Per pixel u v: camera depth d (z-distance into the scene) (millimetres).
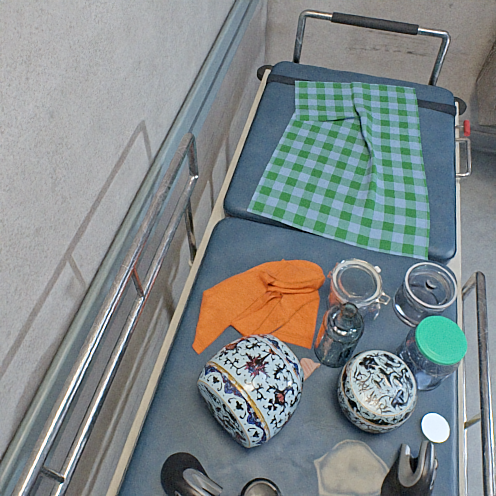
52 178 710
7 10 546
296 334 987
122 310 1116
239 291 1030
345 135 1347
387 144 1328
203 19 1256
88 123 780
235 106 1880
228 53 1502
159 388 925
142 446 860
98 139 825
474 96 2187
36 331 756
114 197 940
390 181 1246
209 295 1020
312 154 1300
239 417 753
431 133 1360
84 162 794
